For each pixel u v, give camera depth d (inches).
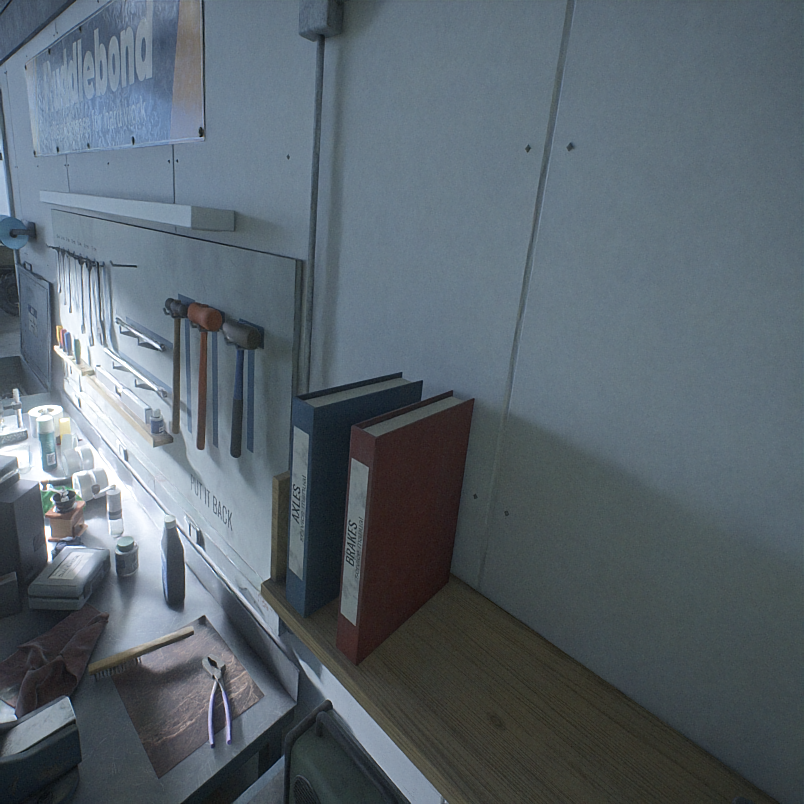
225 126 47.07
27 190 113.79
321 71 35.18
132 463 78.30
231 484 54.59
